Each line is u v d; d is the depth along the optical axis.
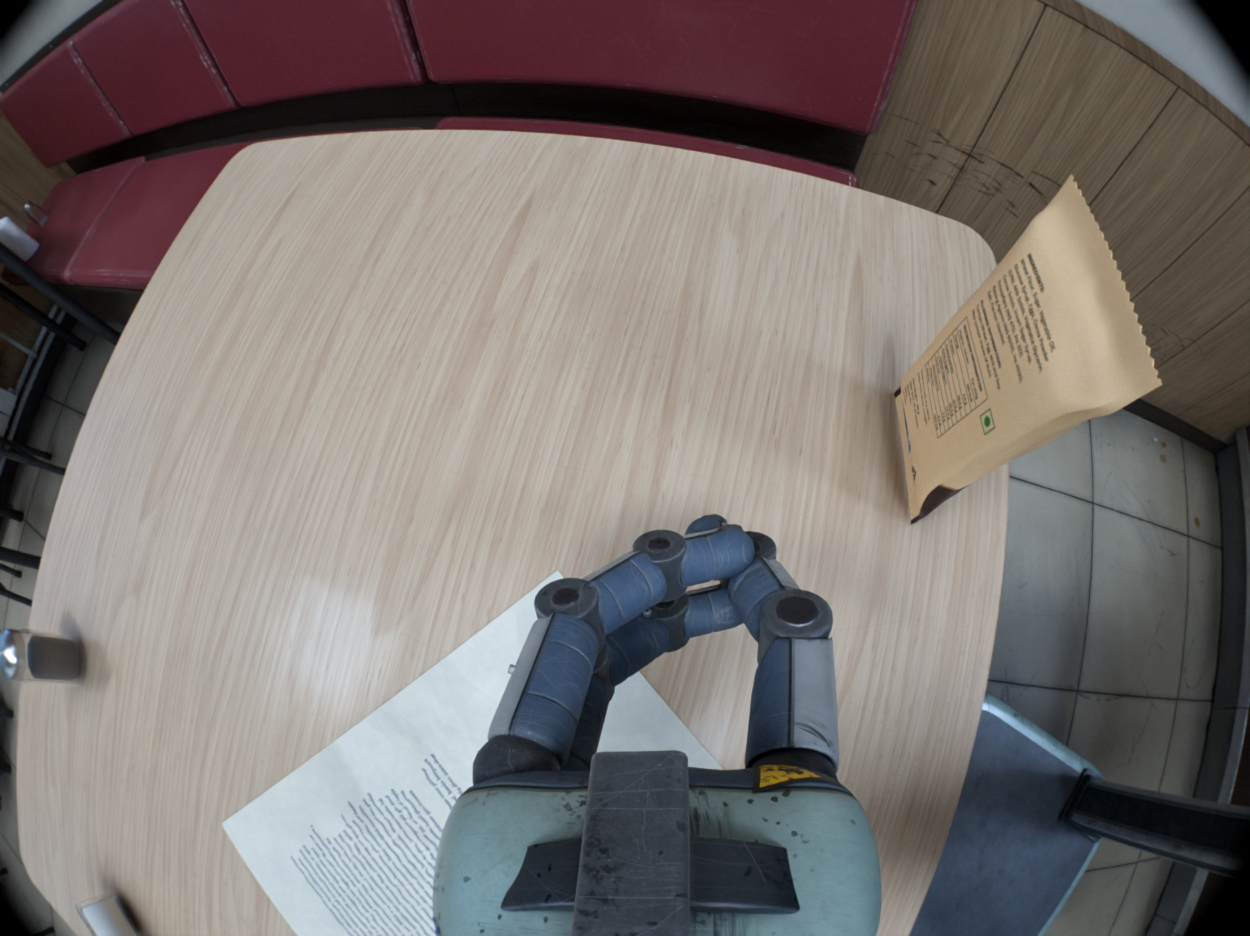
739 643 0.252
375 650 0.260
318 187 0.369
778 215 0.326
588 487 0.280
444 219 0.342
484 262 0.327
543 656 0.124
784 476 0.275
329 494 0.288
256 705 0.253
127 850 0.218
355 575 0.273
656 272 0.317
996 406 0.163
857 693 0.240
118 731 0.246
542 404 0.295
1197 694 0.779
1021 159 0.605
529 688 0.116
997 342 0.159
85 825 0.221
